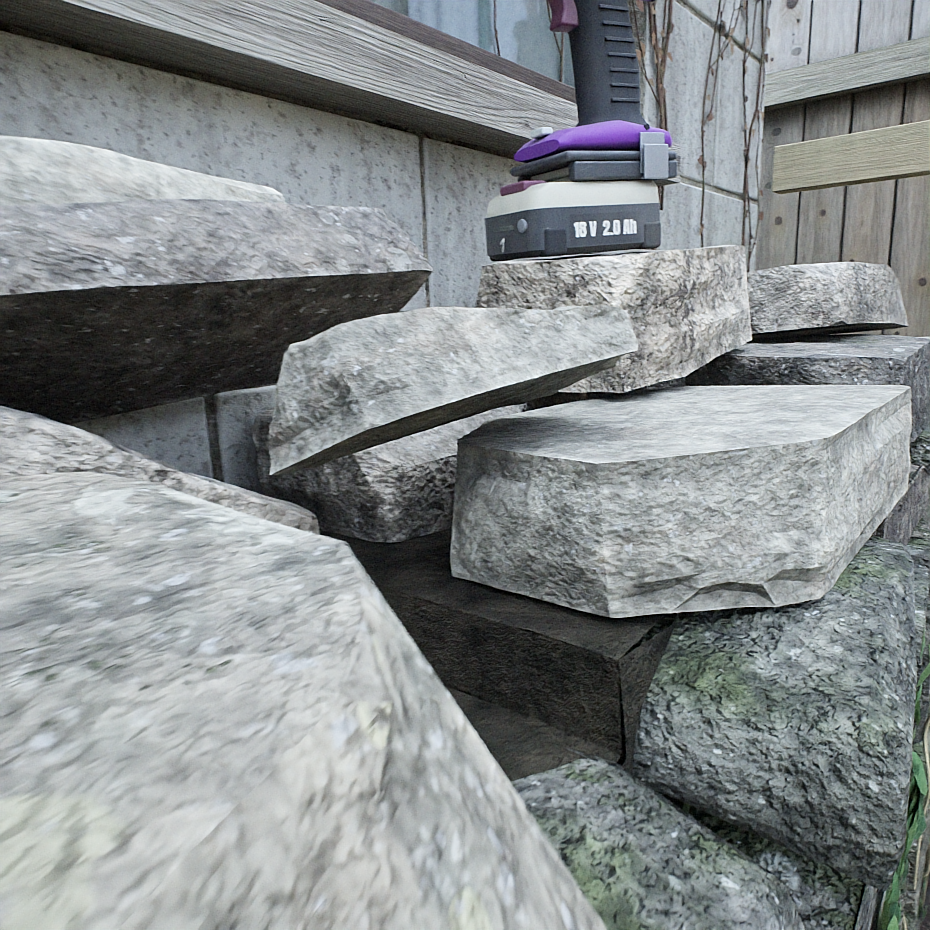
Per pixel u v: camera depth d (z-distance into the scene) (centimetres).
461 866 7.6
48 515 12.7
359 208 38.3
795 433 28.7
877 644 27.9
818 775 24.3
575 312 29.5
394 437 33.6
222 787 6.0
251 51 42.3
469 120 57.9
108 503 13.1
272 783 6.2
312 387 27.9
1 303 24.5
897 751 23.8
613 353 29.9
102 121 40.4
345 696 7.4
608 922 20.0
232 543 11.3
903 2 171.3
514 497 30.0
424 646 33.2
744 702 26.3
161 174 34.8
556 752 27.3
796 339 68.3
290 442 29.7
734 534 28.2
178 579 9.9
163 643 8.3
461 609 31.5
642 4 85.4
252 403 50.3
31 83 37.5
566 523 28.1
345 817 6.7
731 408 37.1
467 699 31.5
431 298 63.7
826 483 29.0
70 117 39.1
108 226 27.9
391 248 38.0
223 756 6.3
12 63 36.8
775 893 22.0
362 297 39.3
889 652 27.9
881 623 29.2
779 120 193.7
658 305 43.1
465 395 26.1
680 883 21.6
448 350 26.9
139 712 6.9
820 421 31.5
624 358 42.1
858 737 23.8
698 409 37.9
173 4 38.4
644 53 87.1
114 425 43.0
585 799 24.3
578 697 27.8
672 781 27.4
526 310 28.6
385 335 27.2
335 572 10.2
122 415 43.3
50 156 30.5
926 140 113.0
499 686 30.5
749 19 113.3
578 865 21.6
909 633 30.1
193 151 44.8
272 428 30.1
